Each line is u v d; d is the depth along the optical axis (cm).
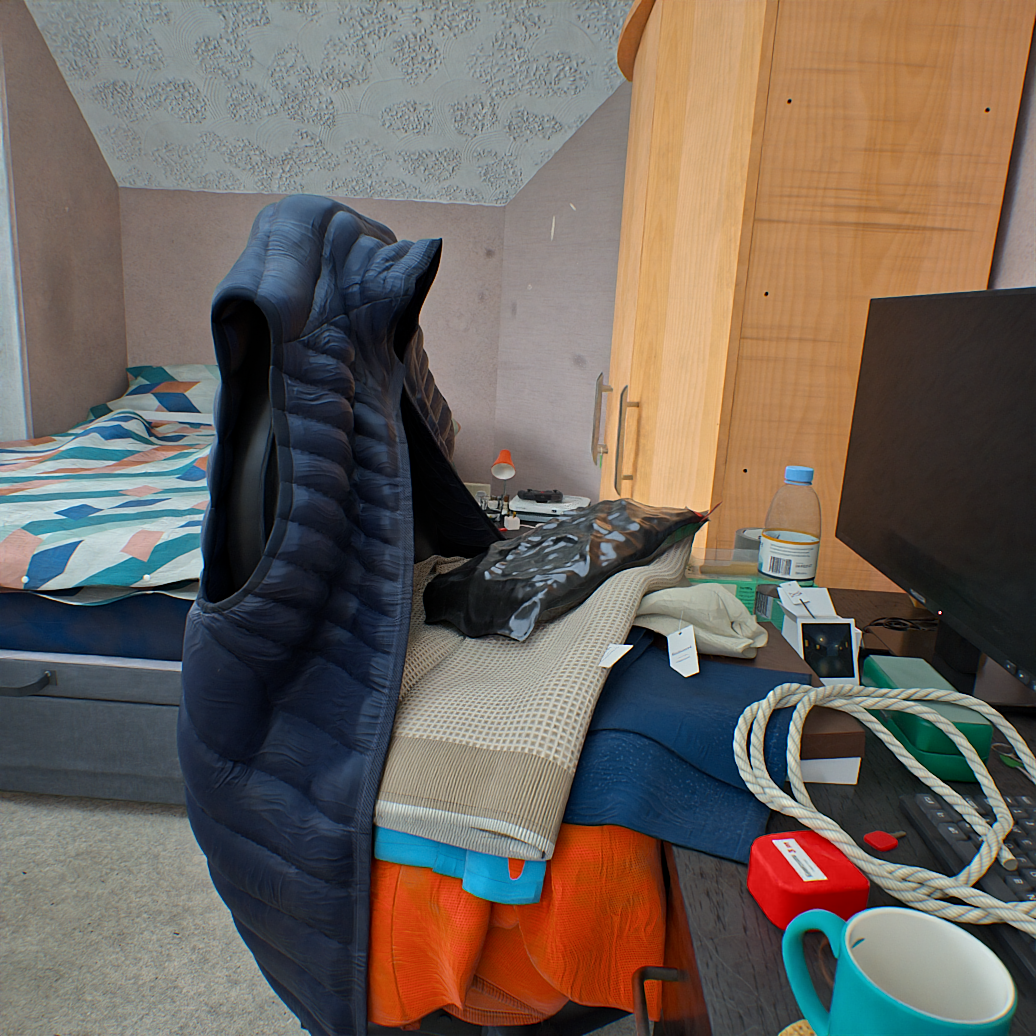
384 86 297.2
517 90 294.6
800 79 139.1
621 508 110.2
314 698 80.9
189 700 76.7
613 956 72.8
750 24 140.8
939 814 70.2
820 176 142.3
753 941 56.9
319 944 76.1
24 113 283.1
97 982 143.6
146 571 168.8
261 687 78.1
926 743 78.1
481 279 346.1
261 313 90.8
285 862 76.3
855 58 137.9
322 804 73.6
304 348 81.0
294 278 81.0
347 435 84.6
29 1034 132.8
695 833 68.0
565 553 101.1
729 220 148.0
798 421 151.9
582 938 70.8
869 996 40.1
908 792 76.7
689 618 92.2
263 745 79.3
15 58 276.7
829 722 77.8
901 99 138.9
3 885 165.8
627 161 218.0
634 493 183.9
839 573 158.0
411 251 94.1
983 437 89.6
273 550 74.2
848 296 146.5
